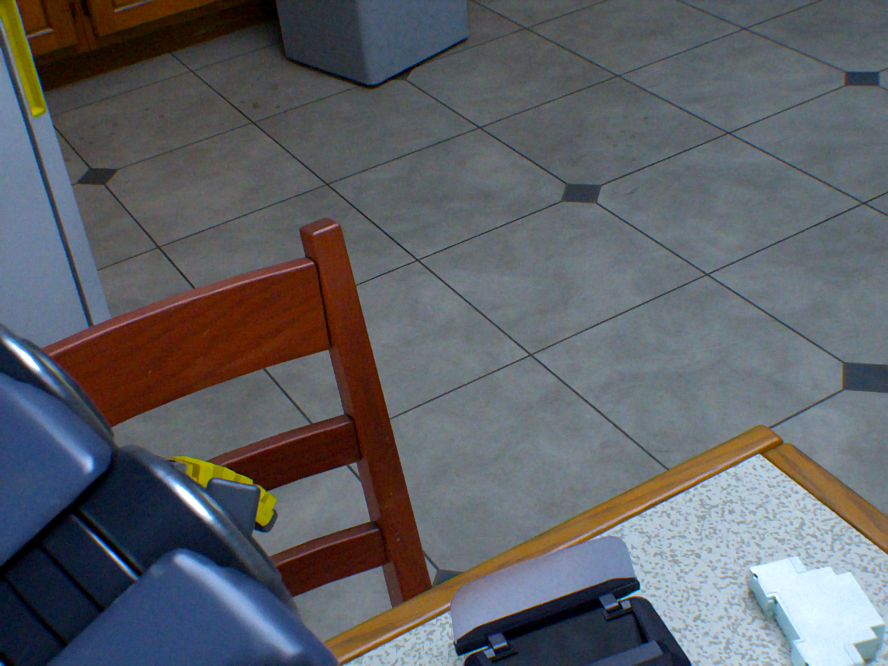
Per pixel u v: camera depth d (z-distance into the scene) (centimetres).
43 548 24.7
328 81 334.3
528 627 82.3
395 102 320.4
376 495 112.6
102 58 351.6
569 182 280.0
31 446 25.7
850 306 233.9
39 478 25.2
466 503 203.0
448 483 207.1
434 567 192.6
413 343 238.5
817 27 330.2
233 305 101.8
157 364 101.4
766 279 243.4
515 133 300.7
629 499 92.5
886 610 82.1
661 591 85.3
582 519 91.3
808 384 217.6
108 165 308.9
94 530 24.9
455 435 216.4
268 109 324.6
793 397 215.3
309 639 23.8
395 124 310.7
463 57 337.7
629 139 292.8
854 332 227.7
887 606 82.4
